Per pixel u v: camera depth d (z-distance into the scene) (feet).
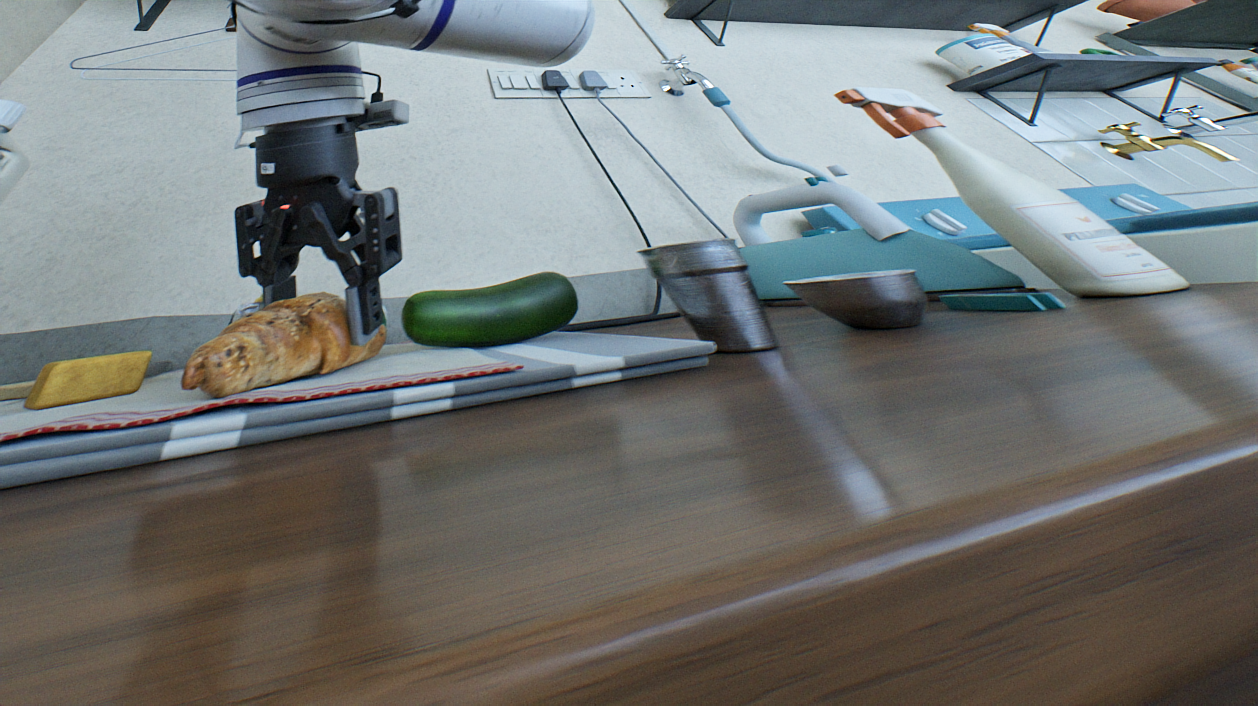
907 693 0.192
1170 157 3.132
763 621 0.203
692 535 0.250
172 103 2.155
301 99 0.935
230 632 0.212
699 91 2.910
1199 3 4.202
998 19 4.270
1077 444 0.308
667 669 0.188
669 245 0.911
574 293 1.081
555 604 0.207
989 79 3.245
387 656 0.187
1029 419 0.360
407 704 0.173
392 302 1.585
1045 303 0.900
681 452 0.370
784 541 0.236
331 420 0.561
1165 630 0.220
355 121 1.170
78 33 2.446
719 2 3.486
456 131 2.295
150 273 1.540
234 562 0.275
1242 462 0.289
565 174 2.177
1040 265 1.048
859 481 0.290
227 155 1.968
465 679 0.179
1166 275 0.961
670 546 0.242
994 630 0.211
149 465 0.496
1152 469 0.279
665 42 3.350
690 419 0.452
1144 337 0.582
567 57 0.964
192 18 2.706
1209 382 0.398
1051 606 0.221
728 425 0.422
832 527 0.244
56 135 1.917
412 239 1.787
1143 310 0.768
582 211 2.020
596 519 0.279
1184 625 0.223
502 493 0.330
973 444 0.326
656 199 2.140
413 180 2.013
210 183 1.847
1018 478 0.273
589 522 0.276
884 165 2.600
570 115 2.438
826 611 0.208
